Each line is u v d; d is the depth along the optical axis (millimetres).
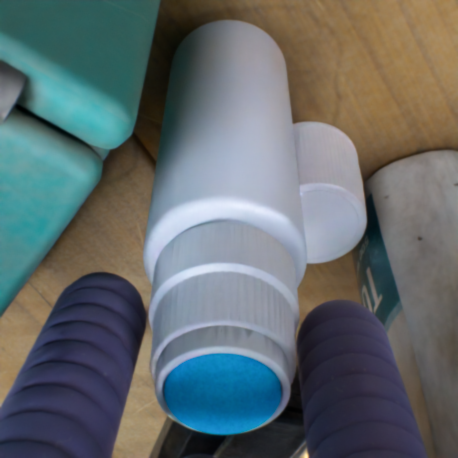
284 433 260
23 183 78
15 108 76
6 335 277
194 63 182
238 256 127
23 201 79
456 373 160
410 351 174
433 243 190
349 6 198
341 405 108
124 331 123
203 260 126
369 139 224
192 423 121
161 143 167
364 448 99
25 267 86
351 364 117
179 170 147
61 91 72
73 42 77
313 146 208
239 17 200
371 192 219
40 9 77
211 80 172
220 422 119
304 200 198
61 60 73
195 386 115
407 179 212
